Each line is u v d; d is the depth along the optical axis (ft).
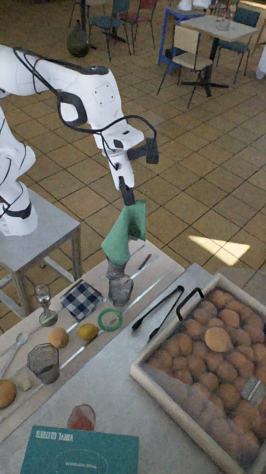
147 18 16.441
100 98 2.328
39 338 3.122
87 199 8.652
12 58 2.707
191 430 2.399
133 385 2.718
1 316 6.121
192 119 12.420
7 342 3.064
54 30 18.191
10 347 3.027
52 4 21.981
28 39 16.763
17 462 2.282
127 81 14.302
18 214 4.434
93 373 2.753
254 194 9.531
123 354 2.892
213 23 13.141
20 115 11.350
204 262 7.539
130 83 14.185
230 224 8.528
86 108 2.433
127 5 14.871
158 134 11.386
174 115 12.502
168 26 21.051
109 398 2.630
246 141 11.658
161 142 11.036
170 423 2.548
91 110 2.403
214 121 12.485
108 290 3.574
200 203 9.002
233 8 26.682
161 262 3.923
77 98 2.411
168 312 3.136
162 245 7.777
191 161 10.410
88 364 2.801
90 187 9.009
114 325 3.293
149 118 12.135
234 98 14.171
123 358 2.867
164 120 12.143
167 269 3.858
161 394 2.470
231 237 8.205
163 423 2.543
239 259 7.718
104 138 2.511
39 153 9.890
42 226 4.865
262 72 15.879
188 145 11.073
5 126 3.666
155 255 3.990
